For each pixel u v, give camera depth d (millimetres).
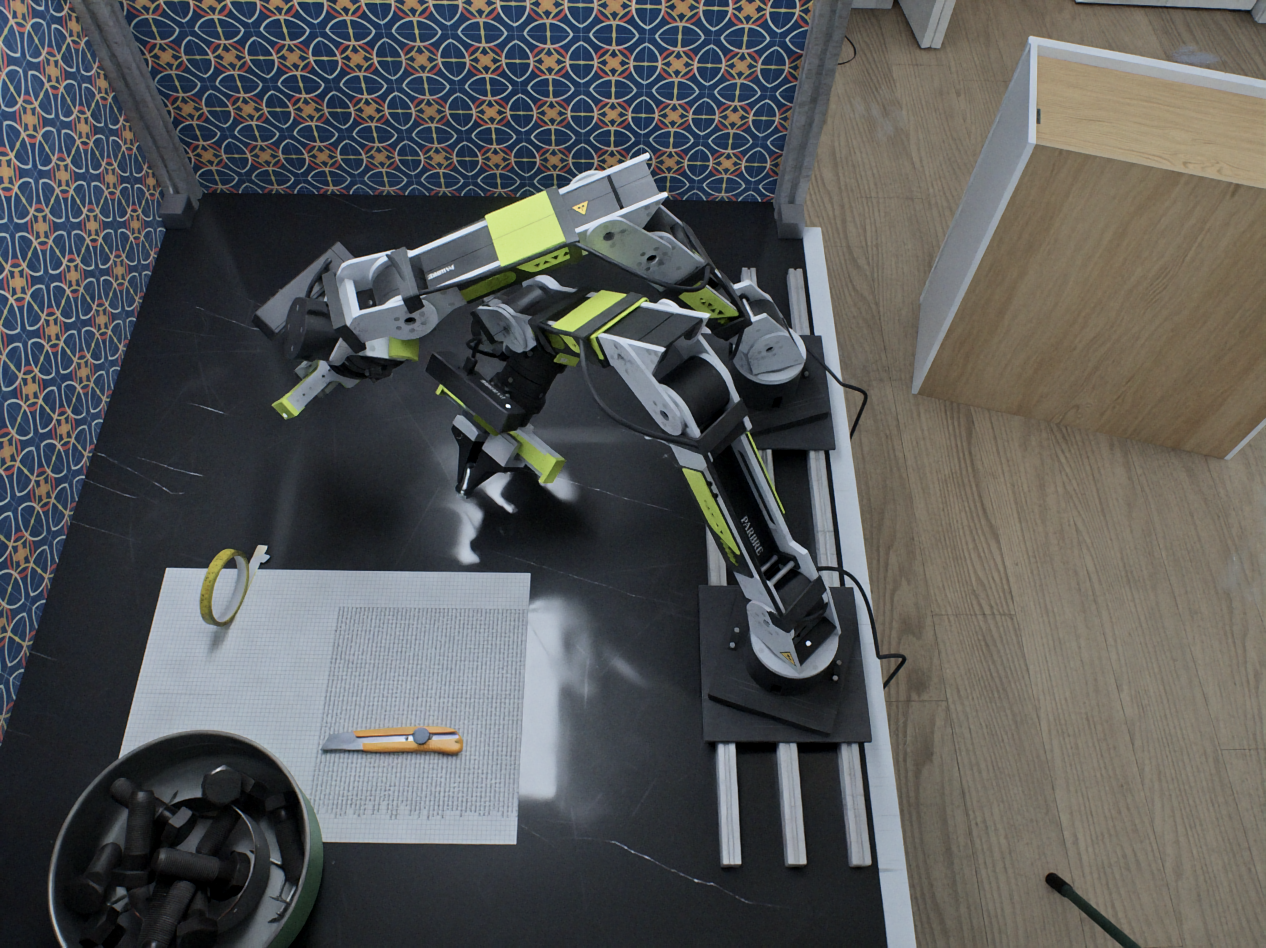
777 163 1481
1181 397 2148
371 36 1293
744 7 1257
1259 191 1672
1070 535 2173
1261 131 1774
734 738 1087
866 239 2612
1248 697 1990
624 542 1236
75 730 1096
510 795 1074
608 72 1343
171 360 1361
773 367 1231
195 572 1199
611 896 1025
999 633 2050
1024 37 3083
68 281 1216
